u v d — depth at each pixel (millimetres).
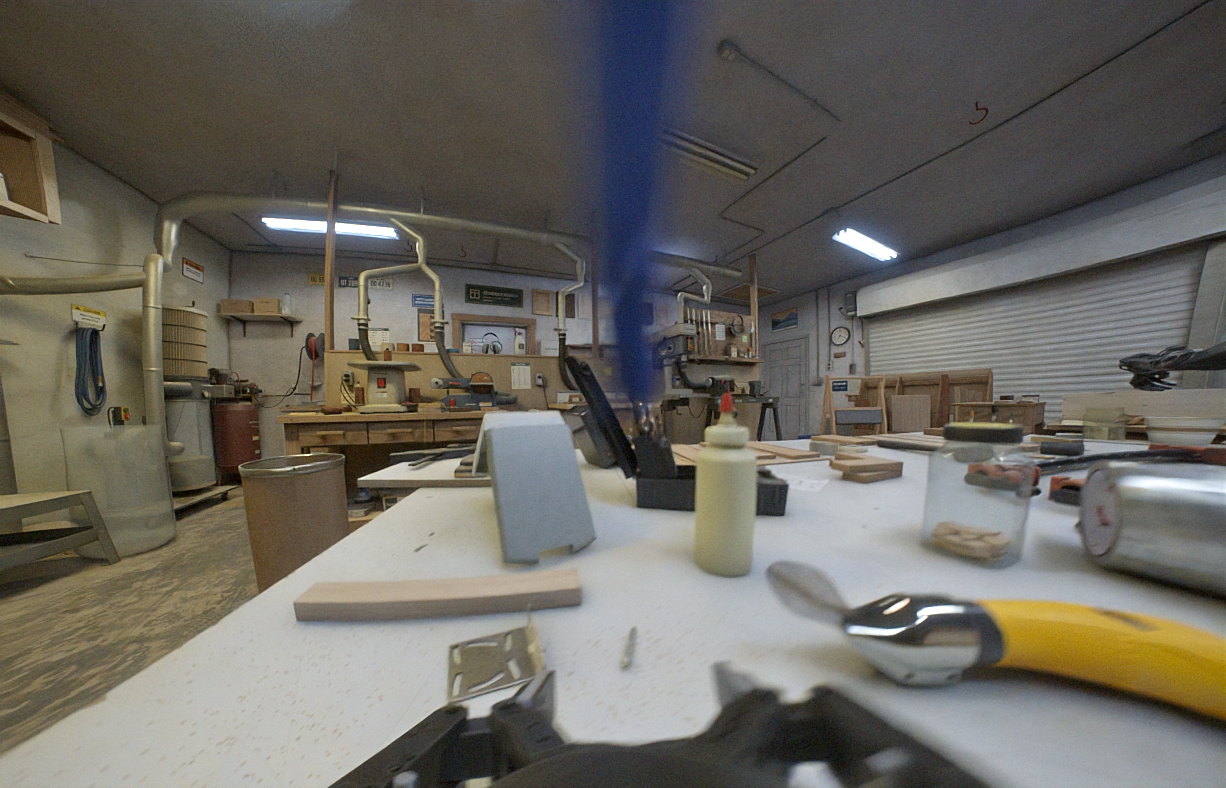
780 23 1184
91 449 1613
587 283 4632
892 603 164
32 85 1282
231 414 2753
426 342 3864
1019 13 1056
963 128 1572
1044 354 2366
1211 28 1193
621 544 373
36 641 824
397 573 303
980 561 257
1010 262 2436
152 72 1221
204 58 1189
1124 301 1959
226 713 133
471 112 1730
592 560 336
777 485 433
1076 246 2038
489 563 329
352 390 2209
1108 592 191
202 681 149
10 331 1357
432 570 312
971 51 1175
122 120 1424
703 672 182
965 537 272
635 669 188
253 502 1108
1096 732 113
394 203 2575
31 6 1051
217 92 1351
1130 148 1654
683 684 174
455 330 3971
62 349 1533
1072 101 1372
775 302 5550
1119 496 201
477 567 321
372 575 296
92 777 106
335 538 1304
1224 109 1515
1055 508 346
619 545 370
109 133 1489
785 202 2606
